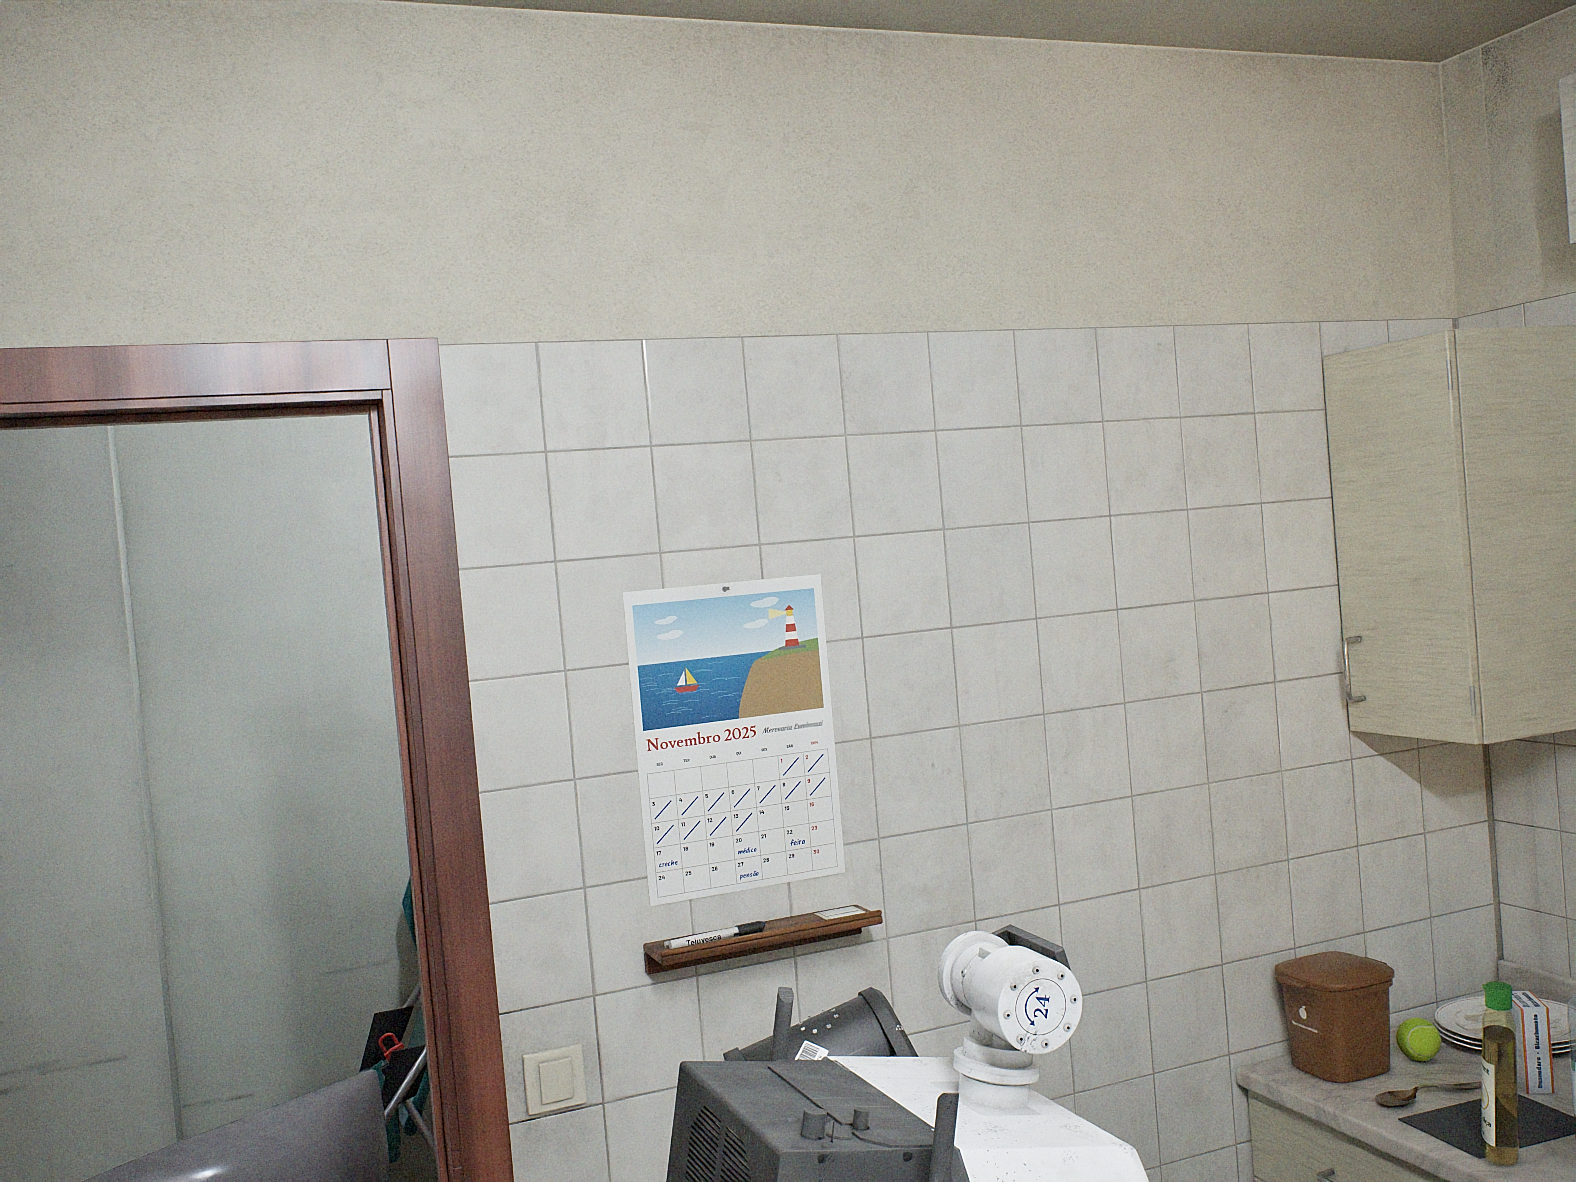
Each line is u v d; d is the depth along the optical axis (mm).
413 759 1980
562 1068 2016
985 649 2285
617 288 2069
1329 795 2534
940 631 2256
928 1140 969
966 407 2275
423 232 1970
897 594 2229
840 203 2197
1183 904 2420
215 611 3757
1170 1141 2408
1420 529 2354
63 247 1808
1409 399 2352
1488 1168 2008
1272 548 2492
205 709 3747
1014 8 2180
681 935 2099
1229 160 2463
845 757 2196
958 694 2267
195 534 3741
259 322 1892
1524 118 2484
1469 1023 2489
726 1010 2123
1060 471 2337
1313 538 2525
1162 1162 2402
